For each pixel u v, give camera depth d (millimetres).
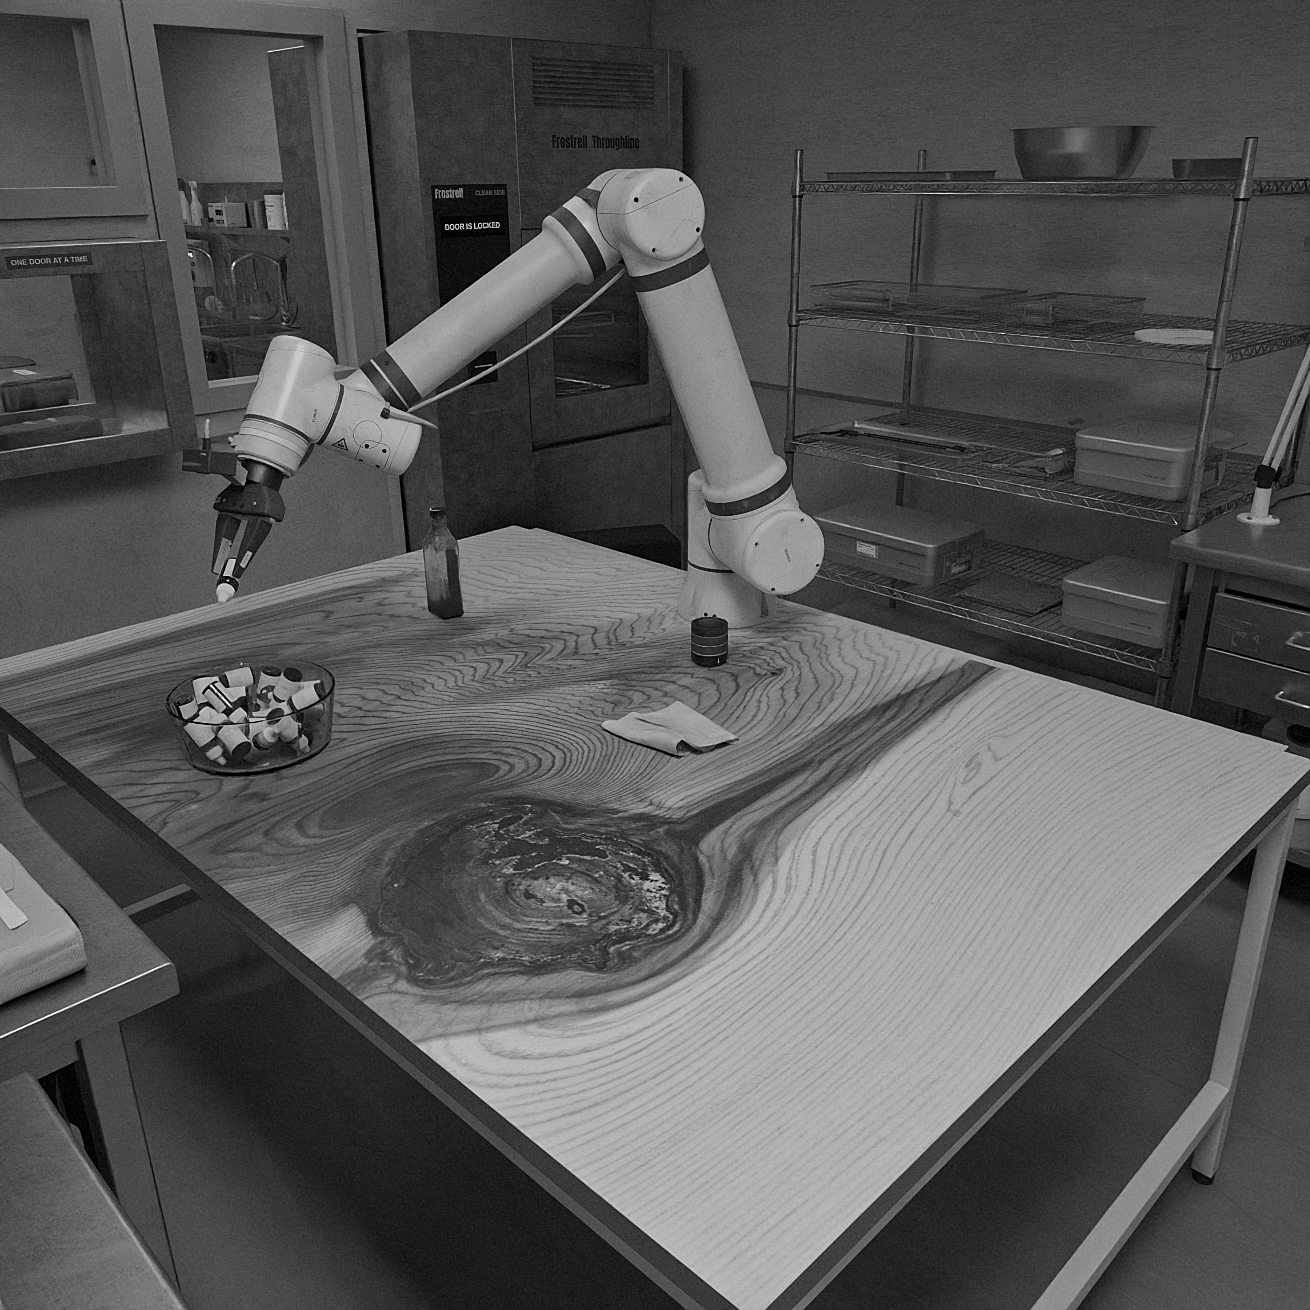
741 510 2070
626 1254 1054
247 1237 1990
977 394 3689
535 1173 1134
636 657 2187
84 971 1209
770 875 1506
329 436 1801
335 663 2176
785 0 3807
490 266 3742
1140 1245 1956
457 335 1950
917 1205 2036
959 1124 1125
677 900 1456
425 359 1945
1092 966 1327
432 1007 1274
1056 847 1560
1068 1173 2097
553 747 1848
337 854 1564
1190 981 2587
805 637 2271
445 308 1962
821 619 2361
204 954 2717
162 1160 2148
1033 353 3517
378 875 1516
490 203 3682
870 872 1509
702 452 2053
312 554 3860
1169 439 2778
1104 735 1865
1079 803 1667
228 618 2404
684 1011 1264
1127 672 3574
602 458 4289
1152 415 3311
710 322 1931
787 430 3458
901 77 3586
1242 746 1825
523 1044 1219
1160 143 3103
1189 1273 1905
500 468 3984
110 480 3356
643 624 2346
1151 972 2618
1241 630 2526
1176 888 1468
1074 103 3235
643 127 4020
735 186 4156
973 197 3522
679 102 4099
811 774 1756
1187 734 1865
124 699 2036
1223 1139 2045
